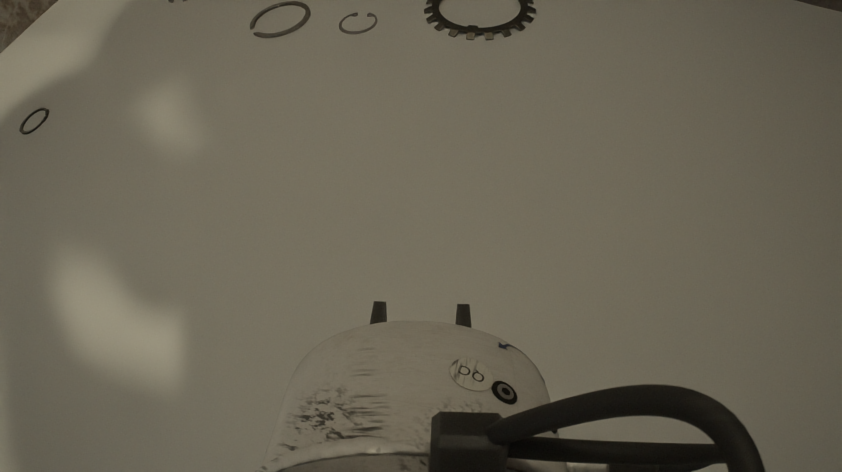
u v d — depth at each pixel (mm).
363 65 374
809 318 231
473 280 264
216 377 243
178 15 458
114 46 443
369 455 76
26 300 278
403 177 307
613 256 265
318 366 119
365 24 406
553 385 229
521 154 311
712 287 249
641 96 333
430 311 256
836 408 201
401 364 112
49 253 299
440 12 407
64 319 268
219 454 220
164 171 330
